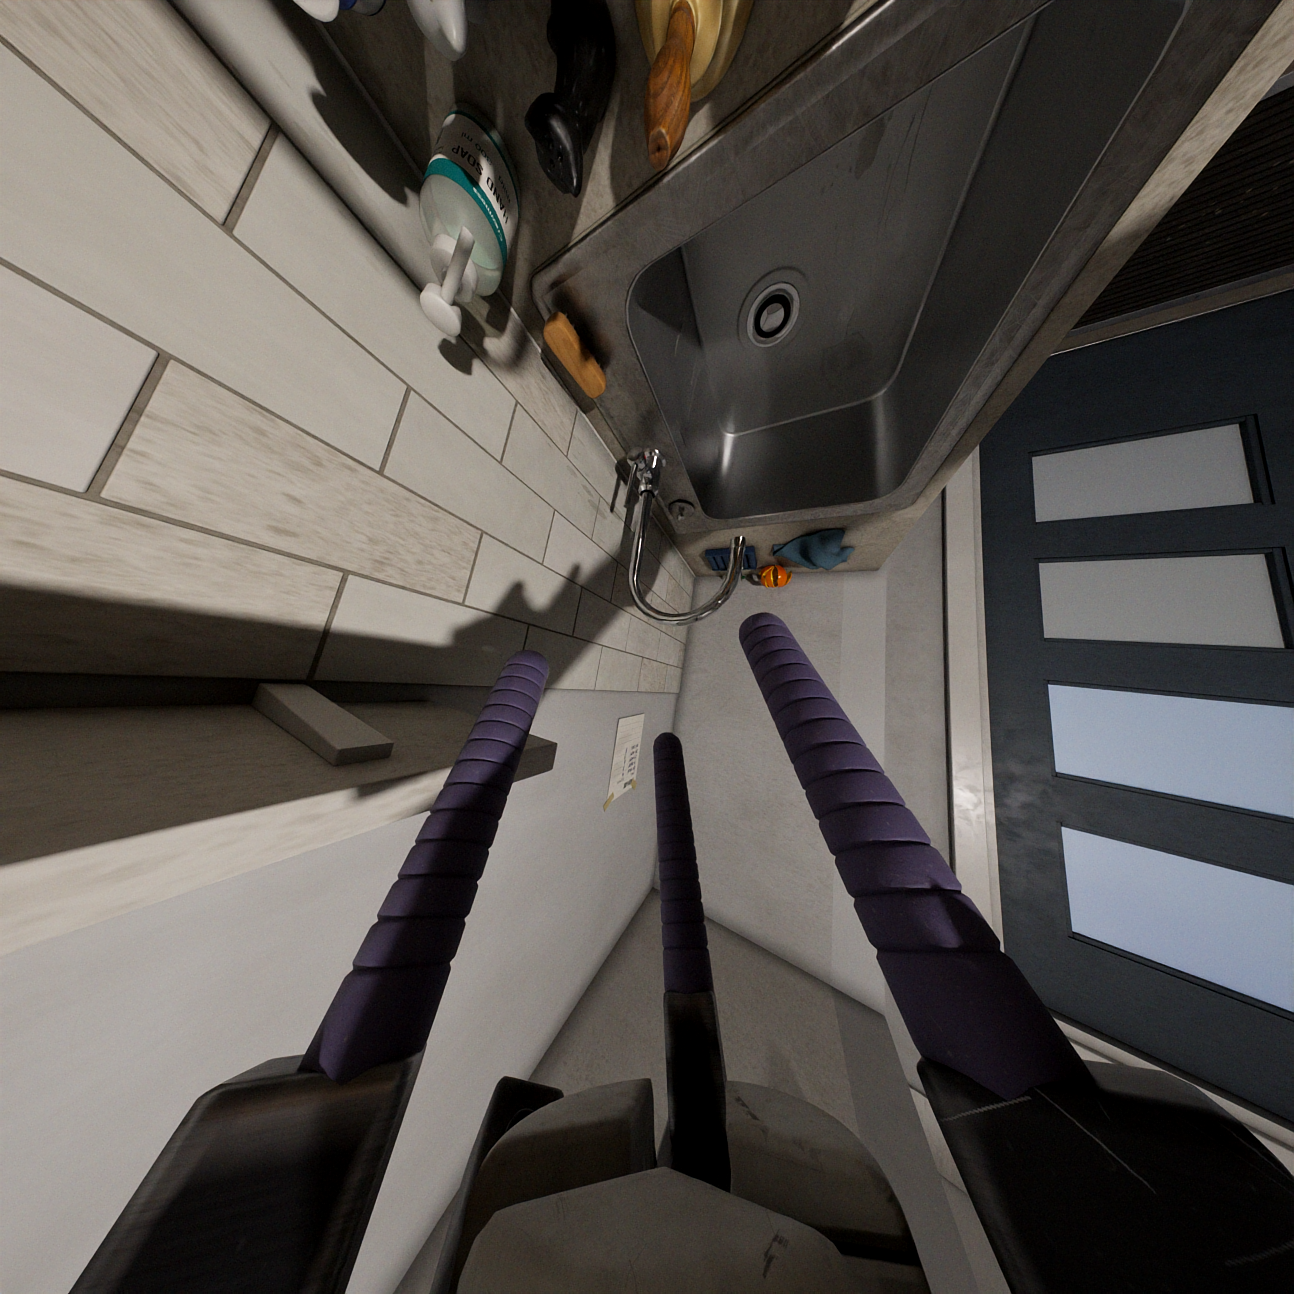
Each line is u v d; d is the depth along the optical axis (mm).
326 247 224
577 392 457
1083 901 744
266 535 206
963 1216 641
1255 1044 619
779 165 239
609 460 573
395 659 278
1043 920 753
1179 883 695
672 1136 73
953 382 390
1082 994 709
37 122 145
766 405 670
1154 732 752
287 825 102
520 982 465
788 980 735
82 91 153
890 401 588
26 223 143
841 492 625
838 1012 681
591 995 632
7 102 140
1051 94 265
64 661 154
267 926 225
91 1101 174
